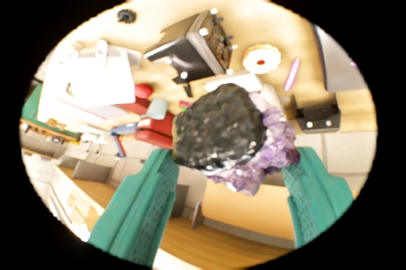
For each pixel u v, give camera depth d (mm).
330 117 307
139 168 947
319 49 211
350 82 245
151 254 53
